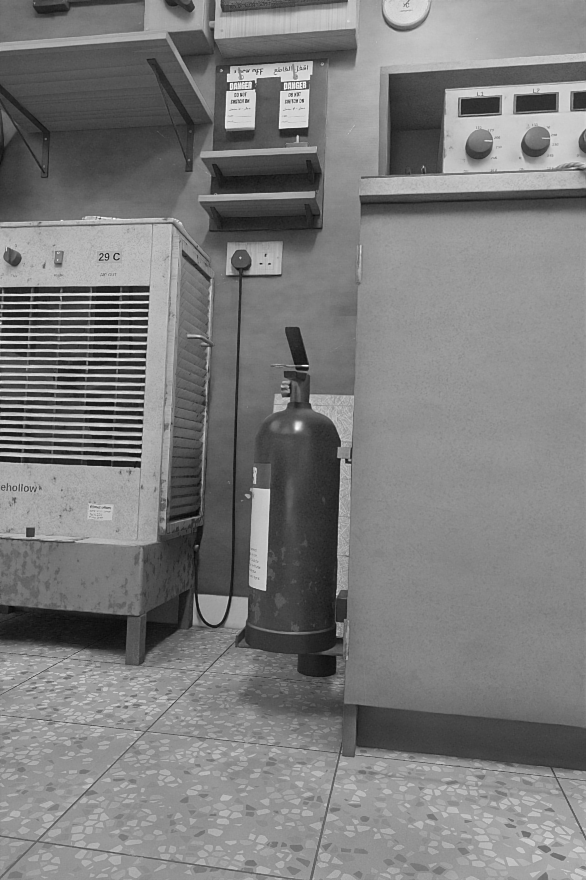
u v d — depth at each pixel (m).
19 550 1.362
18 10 1.843
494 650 0.892
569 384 0.895
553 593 0.884
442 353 0.926
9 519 1.446
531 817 0.789
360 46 1.670
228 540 1.658
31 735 0.967
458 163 1.214
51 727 0.999
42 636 1.501
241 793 0.821
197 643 1.492
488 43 1.616
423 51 1.642
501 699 0.887
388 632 0.917
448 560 0.909
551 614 0.883
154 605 1.385
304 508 1.017
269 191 1.677
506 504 0.900
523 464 0.899
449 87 1.427
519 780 0.884
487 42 1.616
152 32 1.392
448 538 0.911
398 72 1.383
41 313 1.761
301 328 1.656
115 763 0.889
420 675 0.907
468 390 0.917
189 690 1.183
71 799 0.791
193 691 1.179
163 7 1.659
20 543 1.363
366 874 0.666
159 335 1.411
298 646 1.004
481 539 0.903
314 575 1.019
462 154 1.213
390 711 0.967
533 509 0.894
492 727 0.942
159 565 1.407
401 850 0.711
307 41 1.646
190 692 1.173
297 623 1.008
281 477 1.022
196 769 0.880
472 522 0.906
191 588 1.627
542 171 0.897
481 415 0.912
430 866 0.684
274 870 0.667
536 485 0.895
